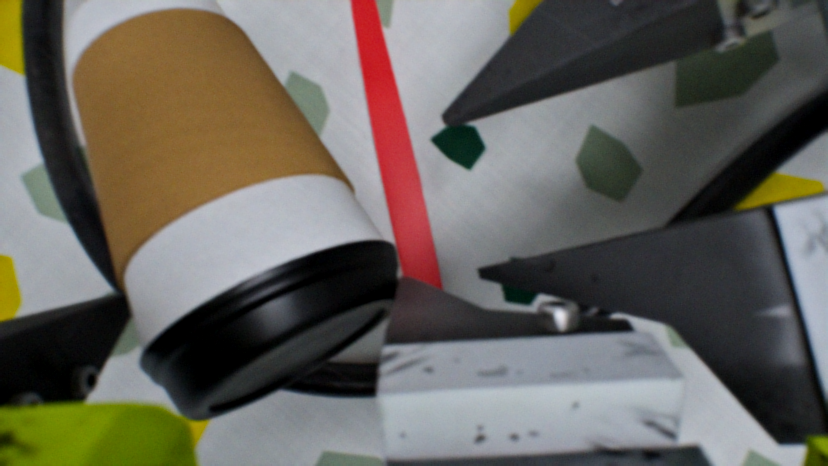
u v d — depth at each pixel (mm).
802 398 88
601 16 103
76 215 234
